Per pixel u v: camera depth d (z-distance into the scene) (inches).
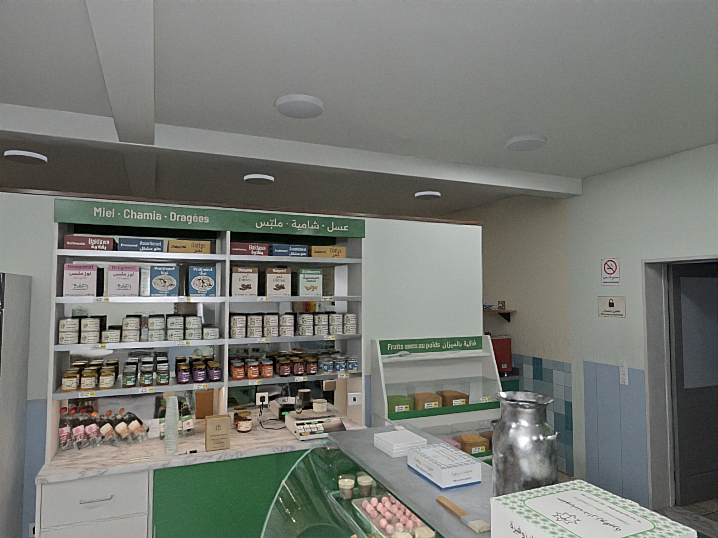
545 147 149.77
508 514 40.56
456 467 55.55
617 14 78.14
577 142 144.73
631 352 168.73
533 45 87.98
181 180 194.85
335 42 87.04
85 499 102.23
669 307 168.56
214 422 115.32
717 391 173.28
